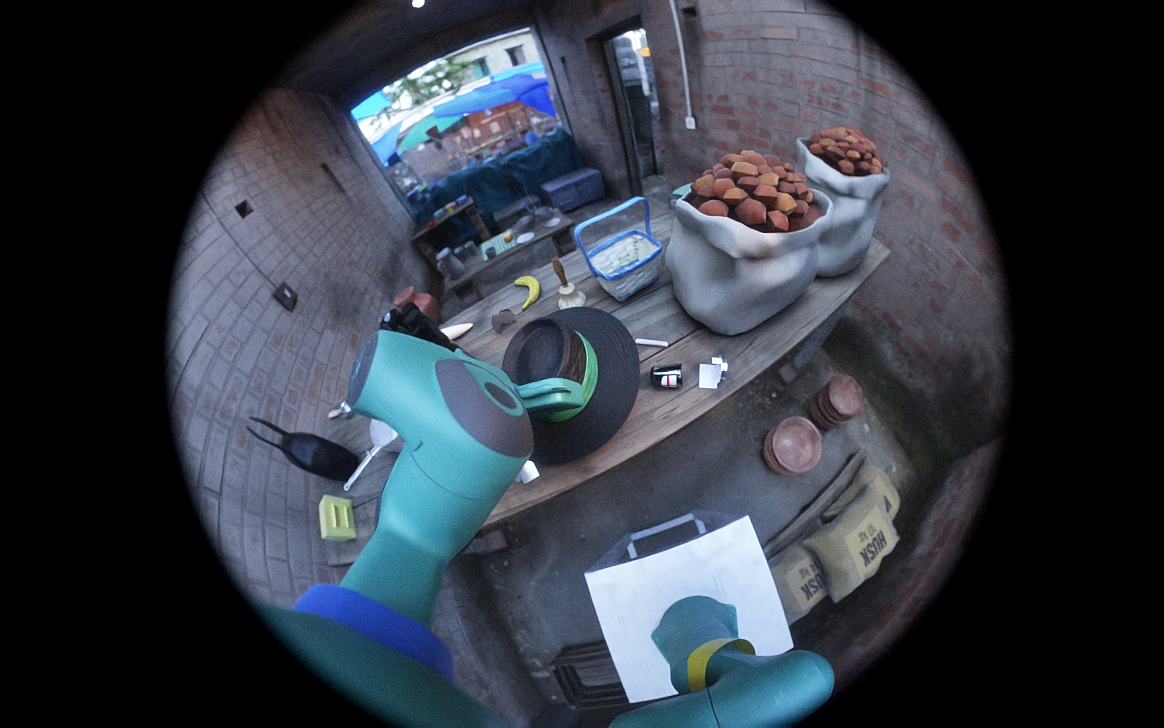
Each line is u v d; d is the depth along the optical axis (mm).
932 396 600
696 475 1245
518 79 3384
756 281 403
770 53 517
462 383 173
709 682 134
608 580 430
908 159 326
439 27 1059
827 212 337
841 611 426
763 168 317
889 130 324
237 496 217
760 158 318
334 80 815
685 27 708
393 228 2239
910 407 765
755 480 1136
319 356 866
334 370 943
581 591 1027
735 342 539
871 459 924
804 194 320
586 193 3035
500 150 3871
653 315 636
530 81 2755
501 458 159
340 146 1332
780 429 1073
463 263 1640
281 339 645
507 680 604
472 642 689
